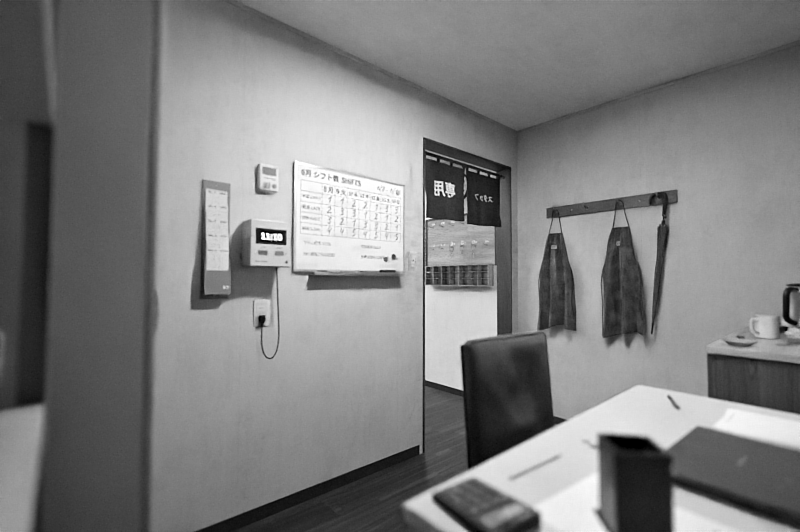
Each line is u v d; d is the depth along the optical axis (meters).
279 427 1.806
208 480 1.601
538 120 2.986
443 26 1.882
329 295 1.999
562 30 1.909
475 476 0.714
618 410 1.078
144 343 0.667
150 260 0.670
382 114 2.261
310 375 1.917
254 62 1.768
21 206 0.563
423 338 2.430
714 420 1.004
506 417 1.241
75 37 0.608
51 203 0.503
